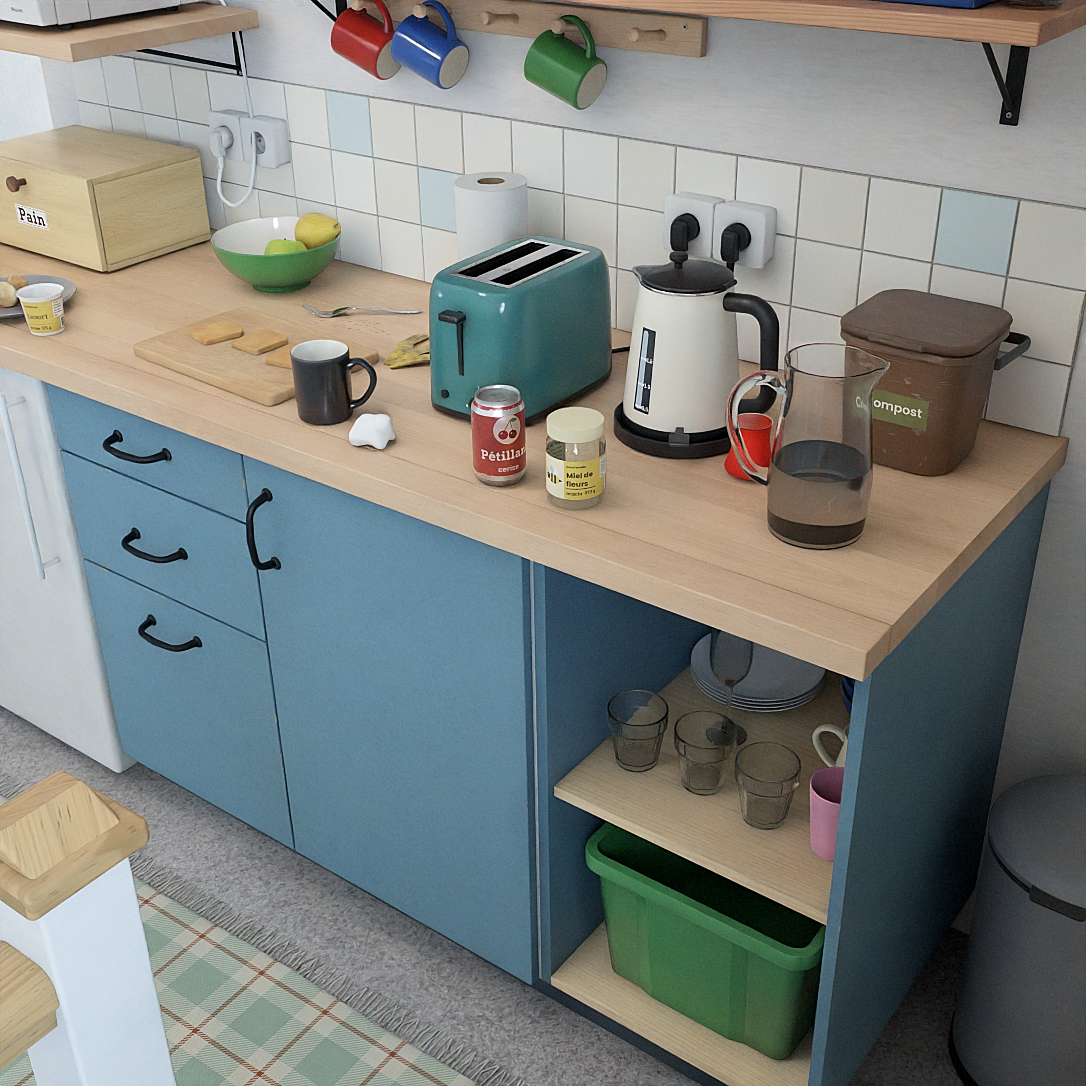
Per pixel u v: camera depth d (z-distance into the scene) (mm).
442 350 1841
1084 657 1926
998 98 1688
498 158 2177
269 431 1858
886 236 1838
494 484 1704
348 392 1871
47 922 877
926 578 1506
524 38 2066
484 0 2059
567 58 1940
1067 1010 1812
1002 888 1821
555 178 2125
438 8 2064
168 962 2218
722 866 1734
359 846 2173
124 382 2011
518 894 1968
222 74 2475
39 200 2449
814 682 2010
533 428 1856
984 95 1697
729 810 1823
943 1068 2030
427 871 2085
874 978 1841
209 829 2501
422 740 1956
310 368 1827
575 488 1632
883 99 1774
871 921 1745
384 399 1947
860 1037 1871
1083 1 1532
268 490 1932
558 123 2092
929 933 2033
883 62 1755
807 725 1981
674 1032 1945
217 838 2480
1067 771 2018
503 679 1793
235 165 2552
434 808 2007
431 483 1719
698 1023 1958
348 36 2151
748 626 1463
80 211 2389
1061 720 1989
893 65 1749
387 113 2277
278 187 2507
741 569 1527
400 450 1802
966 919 2247
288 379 1968
